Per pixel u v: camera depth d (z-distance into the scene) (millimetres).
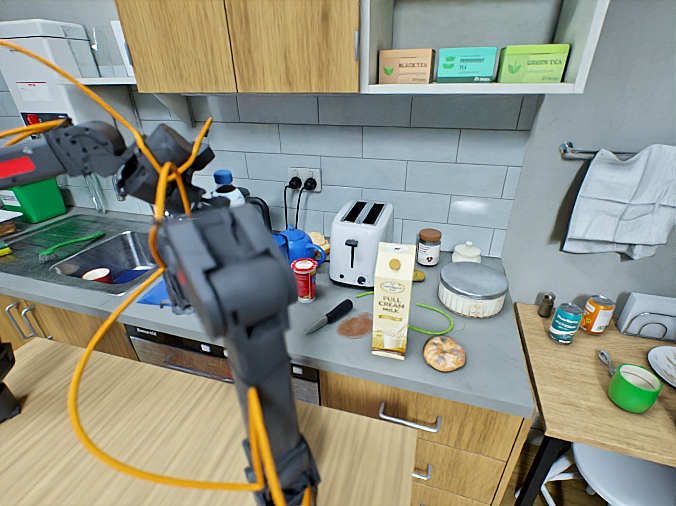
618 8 777
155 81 869
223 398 642
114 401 639
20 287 1008
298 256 1003
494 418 699
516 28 840
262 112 1148
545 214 1029
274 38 736
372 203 1062
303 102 1091
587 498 1281
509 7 825
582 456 983
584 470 951
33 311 1077
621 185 855
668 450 708
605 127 886
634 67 816
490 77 742
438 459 815
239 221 325
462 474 814
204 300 270
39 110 1215
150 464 534
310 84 758
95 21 1176
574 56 657
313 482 441
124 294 968
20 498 493
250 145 1219
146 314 884
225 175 620
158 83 870
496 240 1111
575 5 693
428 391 684
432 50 748
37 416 613
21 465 535
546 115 913
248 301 286
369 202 1070
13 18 1269
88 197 1599
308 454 440
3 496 495
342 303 860
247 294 286
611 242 999
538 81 713
